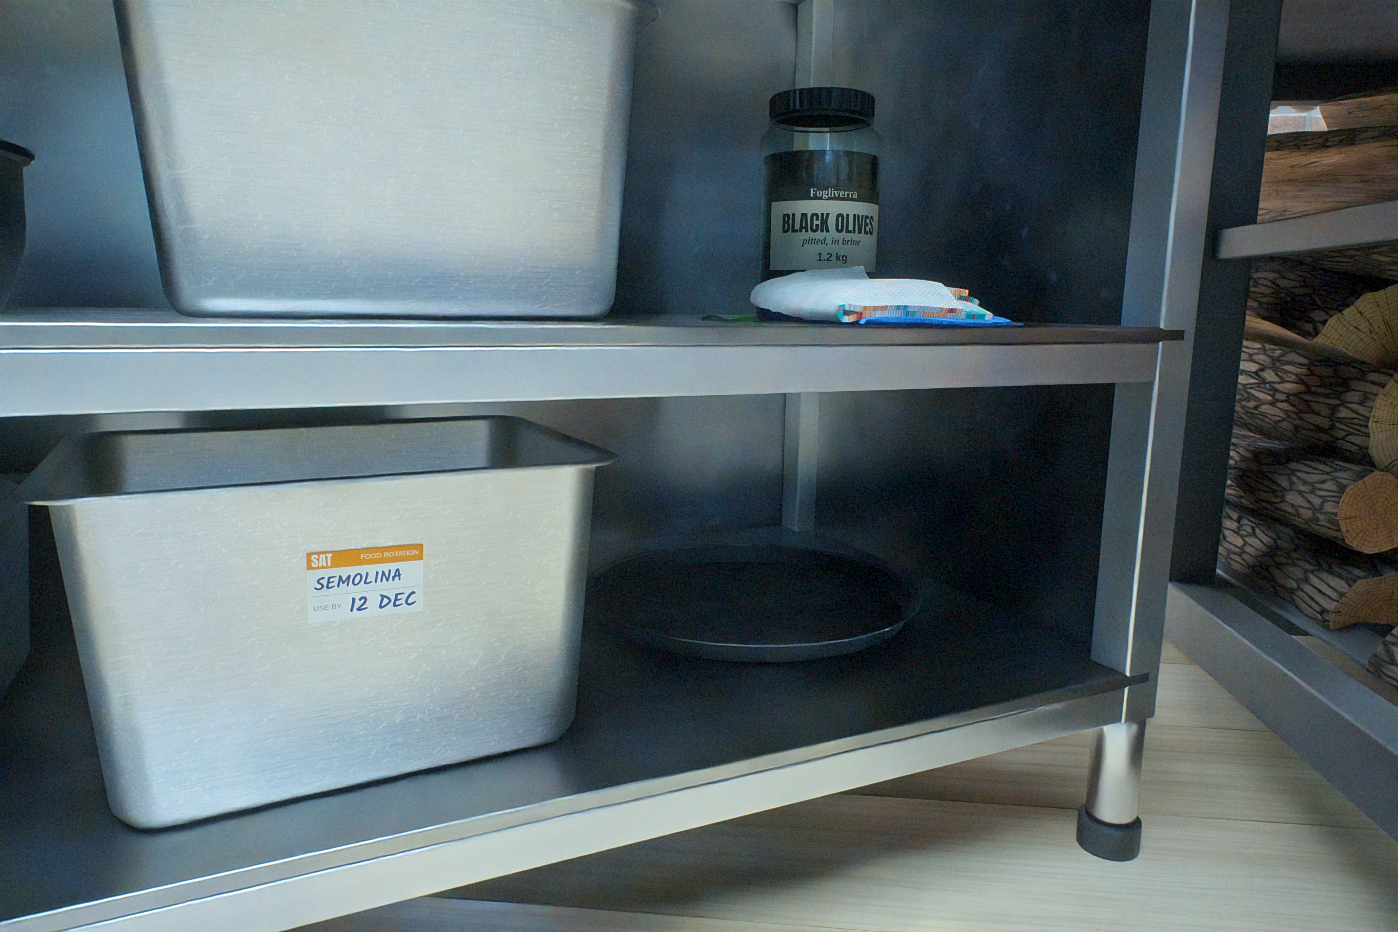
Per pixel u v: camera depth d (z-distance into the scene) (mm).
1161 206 716
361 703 556
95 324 425
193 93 508
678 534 1213
